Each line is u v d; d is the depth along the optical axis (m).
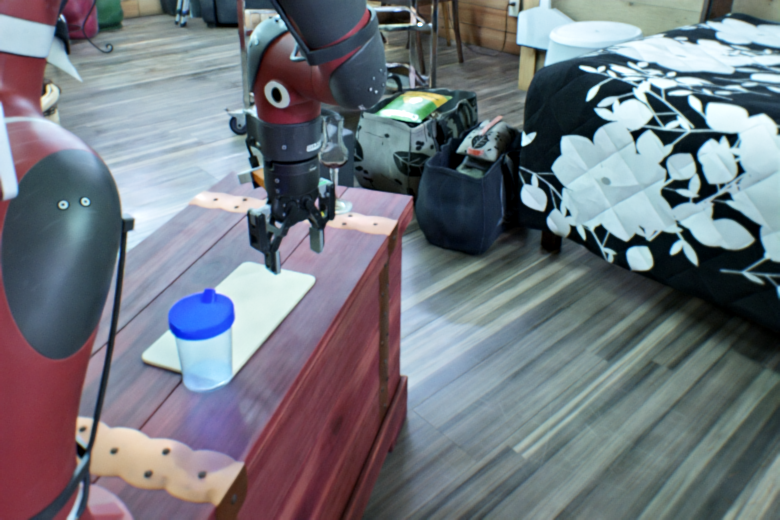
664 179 1.690
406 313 1.805
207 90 3.645
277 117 0.852
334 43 0.698
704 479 1.316
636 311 1.823
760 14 2.740
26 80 0.623
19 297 0.451
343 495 1.115
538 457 1.362
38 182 0.482
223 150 2.857
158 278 1.020
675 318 1.796
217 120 3.203
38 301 0.455
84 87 3.675
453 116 2.320
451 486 1.295
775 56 2.061
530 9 3.476
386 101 2.558
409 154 2.317
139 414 0.764
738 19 2.496
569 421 1.452
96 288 0.486
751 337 1.724
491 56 4.389
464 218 2.020
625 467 1.341
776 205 1.499
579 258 2.074
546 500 1.268
